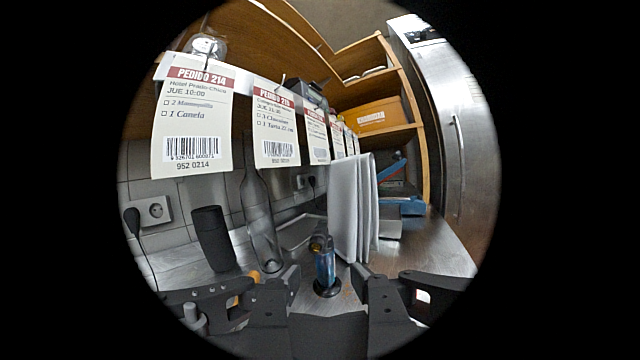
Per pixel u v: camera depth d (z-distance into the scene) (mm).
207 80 73
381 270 164
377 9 359
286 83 297
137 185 108
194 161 74
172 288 86
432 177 467
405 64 398
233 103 168
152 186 144
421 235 215
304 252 273
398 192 659
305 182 566
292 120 174
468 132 204
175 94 51
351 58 564
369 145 809
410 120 756
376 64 587
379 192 759
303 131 400
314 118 225
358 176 199
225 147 97
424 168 378
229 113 98
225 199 314
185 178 221
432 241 176
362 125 603
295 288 67
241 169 366
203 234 170
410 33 219
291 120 172
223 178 314
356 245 208
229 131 100
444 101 251
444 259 113
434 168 431
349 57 557
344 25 633
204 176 267
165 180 175
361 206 199
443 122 278
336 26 656
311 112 218
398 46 345
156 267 100
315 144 220
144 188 124
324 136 250
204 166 81
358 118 611
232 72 93
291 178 548
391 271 153
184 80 54
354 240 202
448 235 162
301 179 568
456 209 268
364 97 659
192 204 232
